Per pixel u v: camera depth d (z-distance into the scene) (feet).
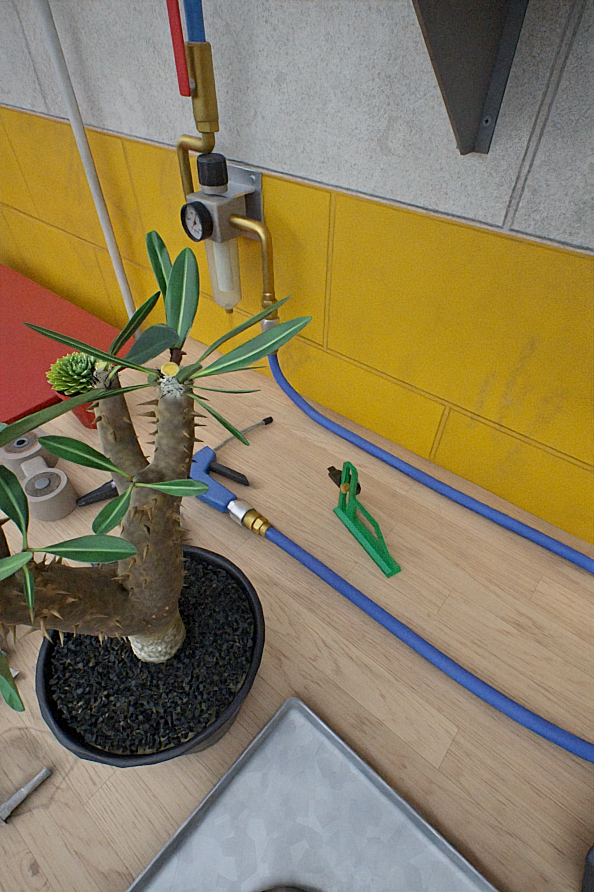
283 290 2.053
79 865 1.099
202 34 1.439
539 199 1.234
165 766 1.241
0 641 1.467
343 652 1.462
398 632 1.468
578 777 1.236
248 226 1.747
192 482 0.611
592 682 1.407
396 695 1.374
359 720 1.326
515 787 1.218
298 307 2.053
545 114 1.125
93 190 2.355
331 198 1.634
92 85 2.087
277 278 2.034
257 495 1.913
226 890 1.064
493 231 1.353
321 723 1.231
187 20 1.413
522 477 1.797
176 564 0.829
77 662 1.036
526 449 1.711
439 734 1.303
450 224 1.421
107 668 1.032
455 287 1.527
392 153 1.411
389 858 1.107
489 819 1.170
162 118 1.930
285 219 1.819
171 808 1.177
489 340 1.558
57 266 3.438
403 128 1.350
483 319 1.529
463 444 1.894
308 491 1.932
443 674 1.418
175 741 0.929
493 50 1.090
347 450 2.108
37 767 1.236
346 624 1.527
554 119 1.119
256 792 1.195
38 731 1.296
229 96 1.663
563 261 1.281
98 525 0.614
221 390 0.608
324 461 2.057
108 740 0.940
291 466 2.032
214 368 0.617
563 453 1.622
